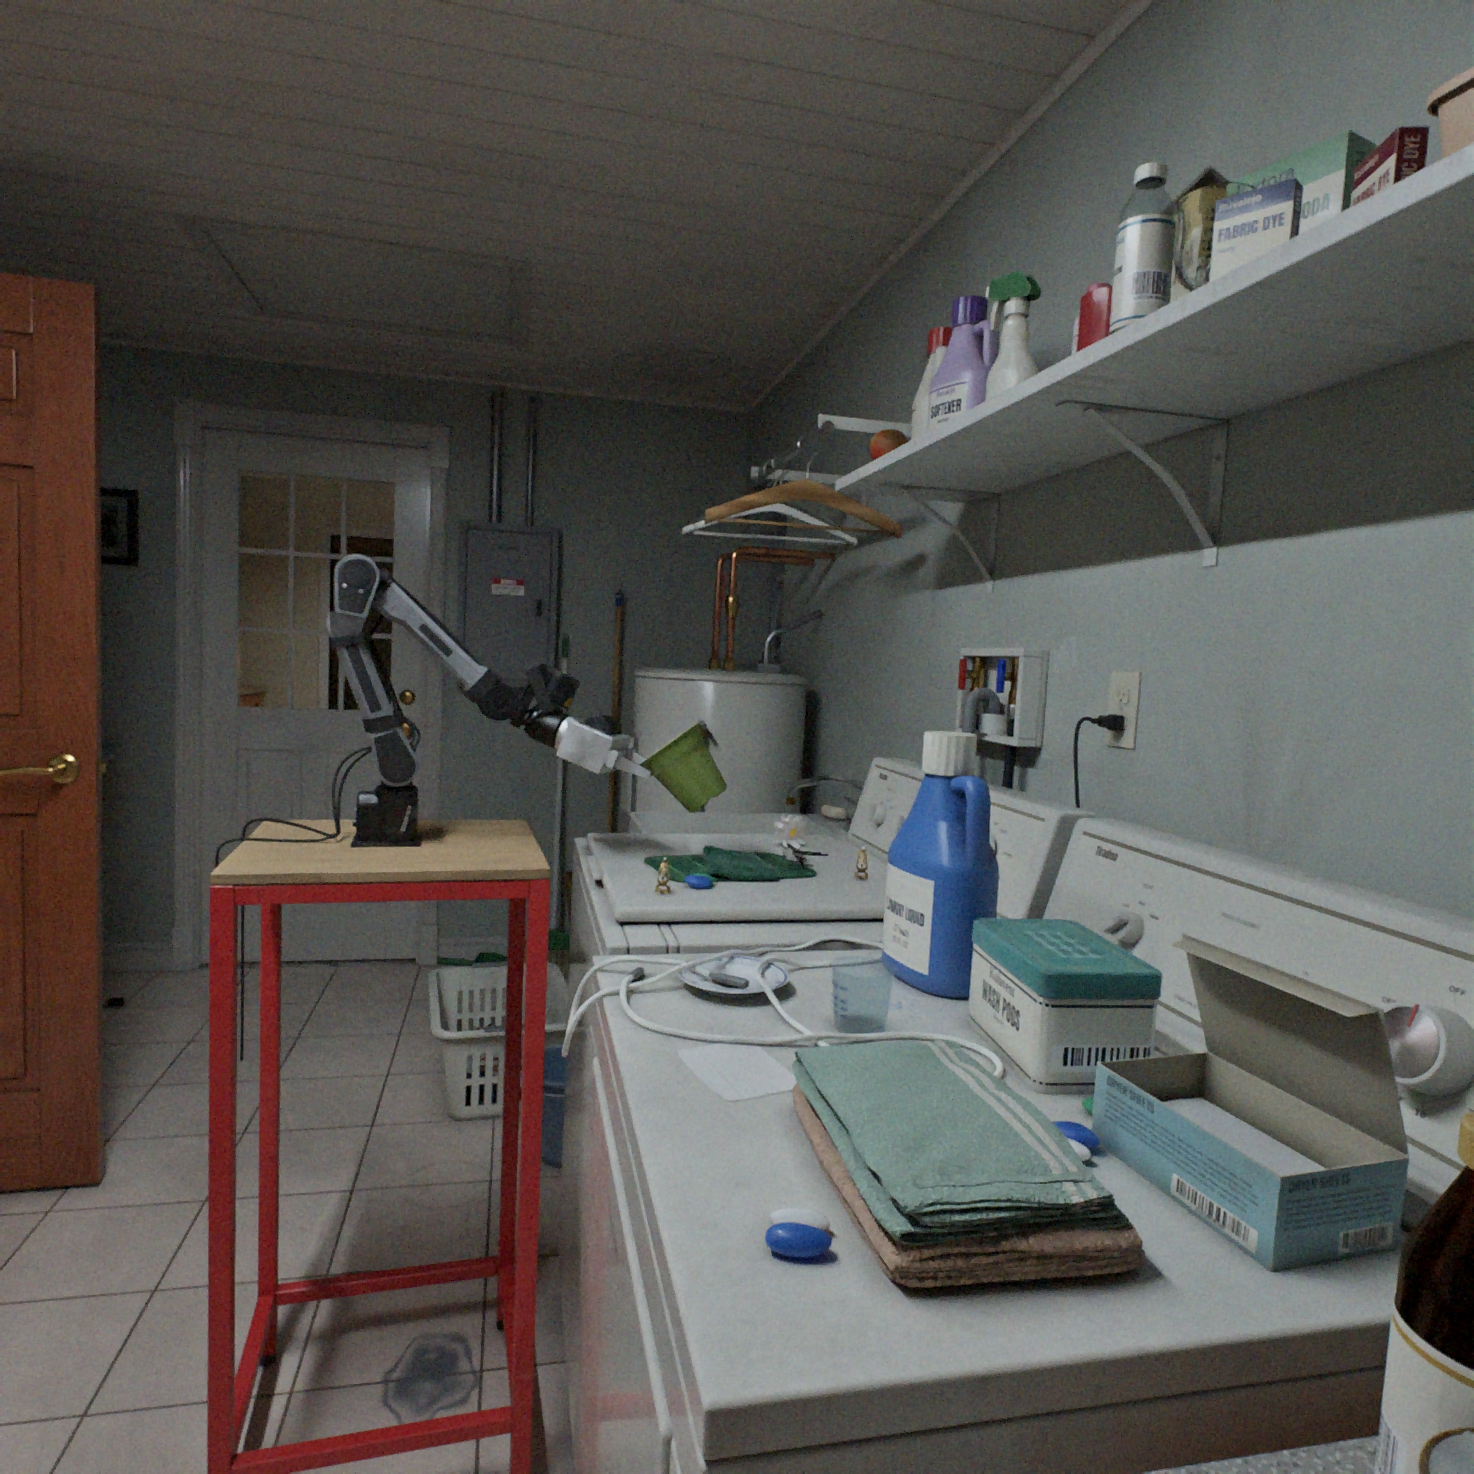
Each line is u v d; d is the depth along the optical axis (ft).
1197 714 4.235
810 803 9.686
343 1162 7.667
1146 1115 2.216
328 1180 7.401
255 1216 6.895
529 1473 4.696
